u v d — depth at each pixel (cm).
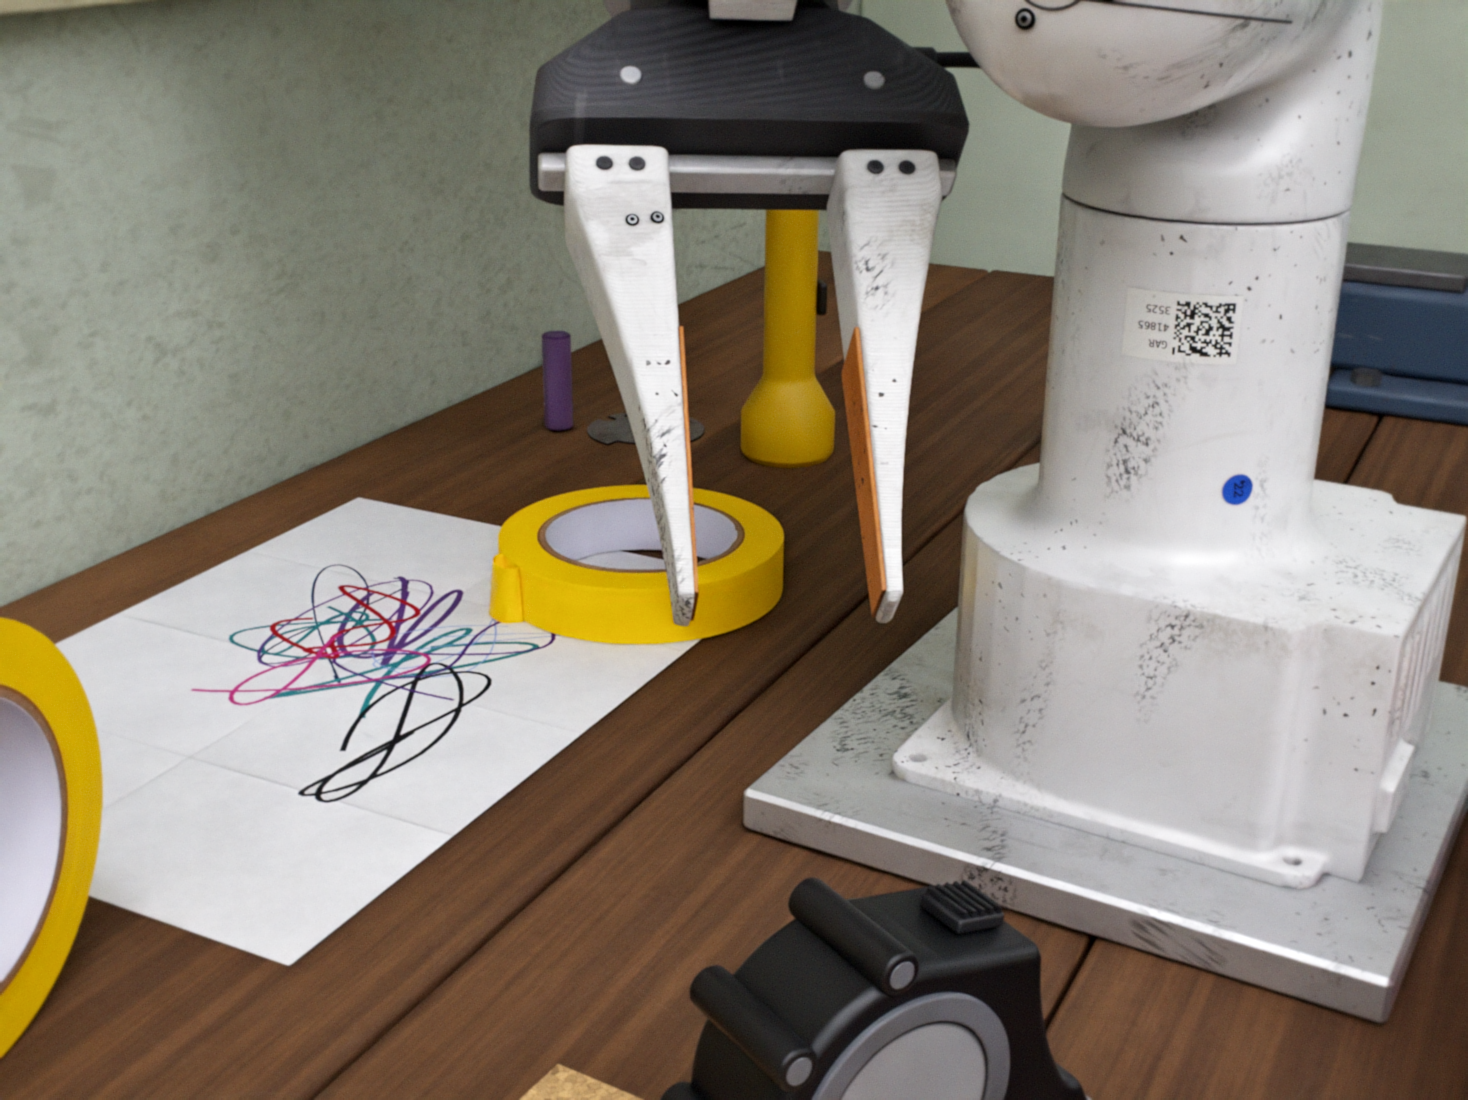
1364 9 45.3
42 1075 42.7
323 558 73.4
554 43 97.8
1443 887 51.0
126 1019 44.8
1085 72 37.8
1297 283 47.1
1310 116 45.9
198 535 76.1
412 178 88.5
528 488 81.9
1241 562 49.5
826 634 67.9
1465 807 54.0
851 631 67.4
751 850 52.7
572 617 65.8
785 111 46.1
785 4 46.5
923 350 104.6
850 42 47.4
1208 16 36.8
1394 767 49.0
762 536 69.9
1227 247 46.3
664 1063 43.4
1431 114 117.9
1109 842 50.4
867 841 51.3
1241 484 48.9
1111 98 38.3
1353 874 48.5
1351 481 83.7
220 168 76.3
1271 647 46.5
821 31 47.5
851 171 46.2
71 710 44.7
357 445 88.4
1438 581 50.9
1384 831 48.4
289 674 63.2
